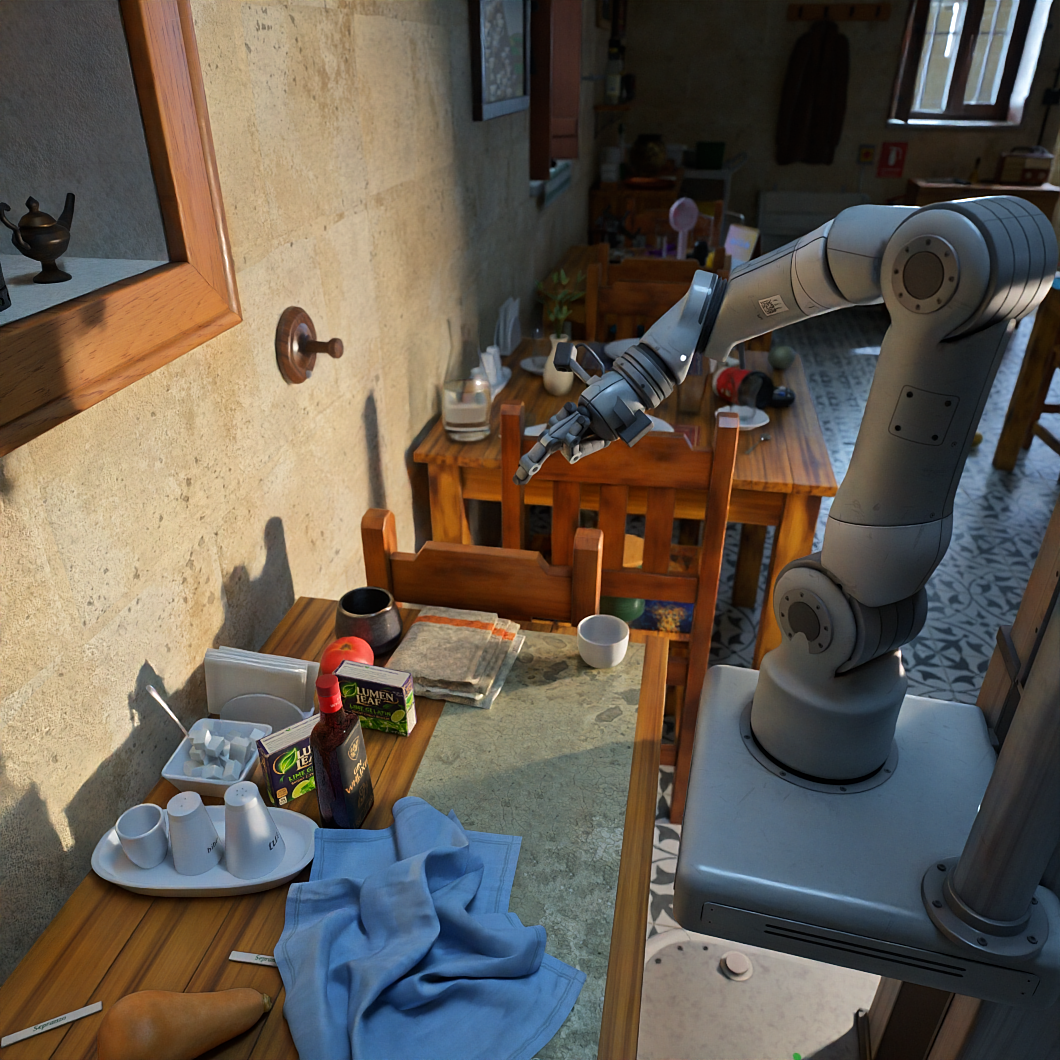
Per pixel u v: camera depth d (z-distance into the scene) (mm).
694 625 1534
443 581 1153
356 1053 607
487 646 1041
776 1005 1204
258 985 690
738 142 5159
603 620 1067
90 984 691
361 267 1355
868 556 653
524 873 784
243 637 1084
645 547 1491
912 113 5093
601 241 3972
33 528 708
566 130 3183
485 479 1680
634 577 1520
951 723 836
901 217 583
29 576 707
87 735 801
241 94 960
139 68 771
